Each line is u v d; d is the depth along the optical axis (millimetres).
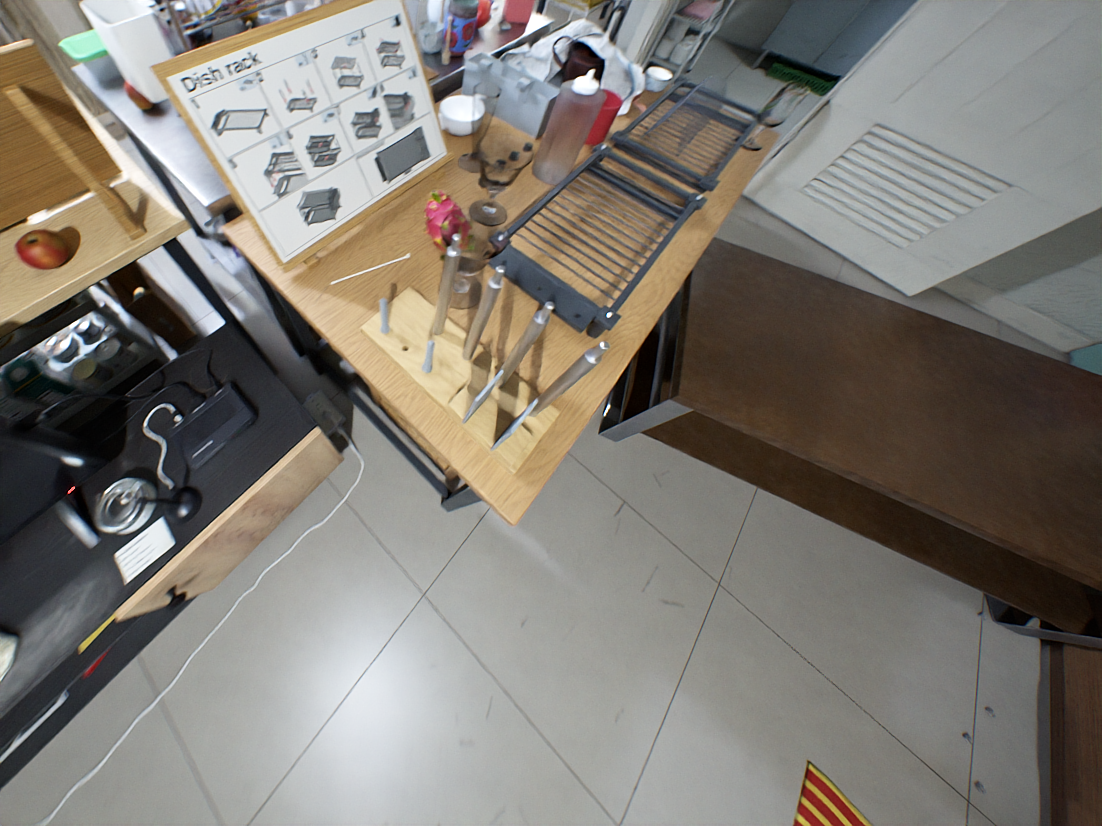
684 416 1148
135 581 624
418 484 1168
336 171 662
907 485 800
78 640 580
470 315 633
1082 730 839
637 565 1070
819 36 2385
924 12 1237
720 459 1083
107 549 646
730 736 886
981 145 1278
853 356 968
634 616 1007
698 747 875
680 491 1179
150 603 656
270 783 822
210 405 760
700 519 1138
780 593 1042
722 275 1099
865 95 1435
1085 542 750
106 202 581
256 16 1086
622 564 1070
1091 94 1079
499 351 599
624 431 1160
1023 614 1029
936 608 1032
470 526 1111
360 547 1073
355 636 966
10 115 470
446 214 646
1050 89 1126
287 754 848
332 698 901
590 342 613
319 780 828
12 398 1016
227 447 746
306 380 1335
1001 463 831
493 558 1070
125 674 908
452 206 643
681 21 2321
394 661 942
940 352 984
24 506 591
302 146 613
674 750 871
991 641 995
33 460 550
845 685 940
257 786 819
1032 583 938
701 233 755
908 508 1026
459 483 1173
